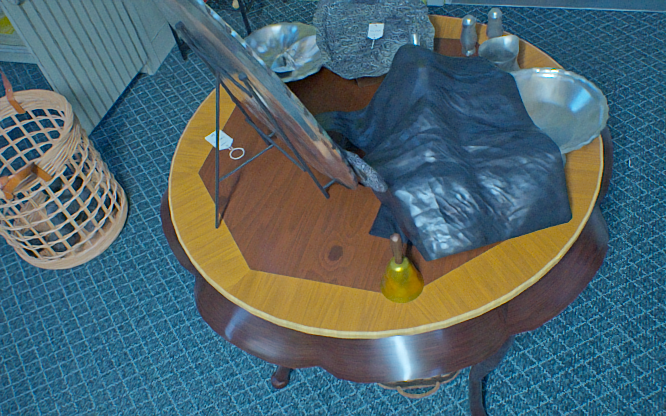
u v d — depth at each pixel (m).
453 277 0.926
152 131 2.169
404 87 0.985
